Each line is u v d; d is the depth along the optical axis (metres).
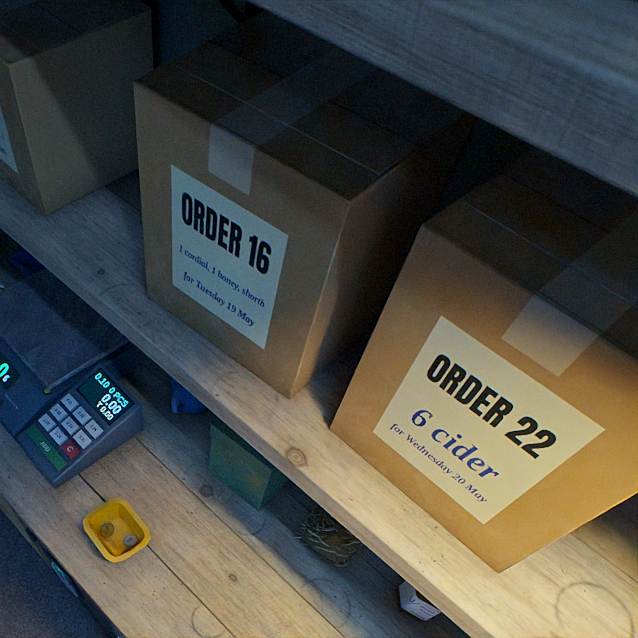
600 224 0.311
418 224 0.459
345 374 0.533
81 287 0.595
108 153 0.631
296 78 0.396
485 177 0.461
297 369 0.479
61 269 0.605
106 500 0.859
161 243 0.499
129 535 0.822
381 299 0.524
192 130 0.386
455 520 0.443
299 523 0.842
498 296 0.302
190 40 0.598
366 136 0.365
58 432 0.854
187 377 0.539
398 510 0.468
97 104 0.580
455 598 0.434
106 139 0.617
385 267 0.470
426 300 0.339
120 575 0.804
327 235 0.363
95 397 0.861
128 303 0.574
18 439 0.872
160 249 0.507
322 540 0.810
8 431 0.892
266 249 0.412
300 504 0.856
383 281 0.491
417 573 0.447
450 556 0.449
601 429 0.302
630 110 0.178
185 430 0.917
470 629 0.440
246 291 0.460
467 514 0.427
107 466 0.887
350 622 0.774
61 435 0.851
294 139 0.364
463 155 0.463
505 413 0.345
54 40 0.516
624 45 0.184
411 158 0.359
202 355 0.543
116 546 0.821
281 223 0.385
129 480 0.875
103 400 0.856
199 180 0.413
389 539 0.456
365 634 0.766
